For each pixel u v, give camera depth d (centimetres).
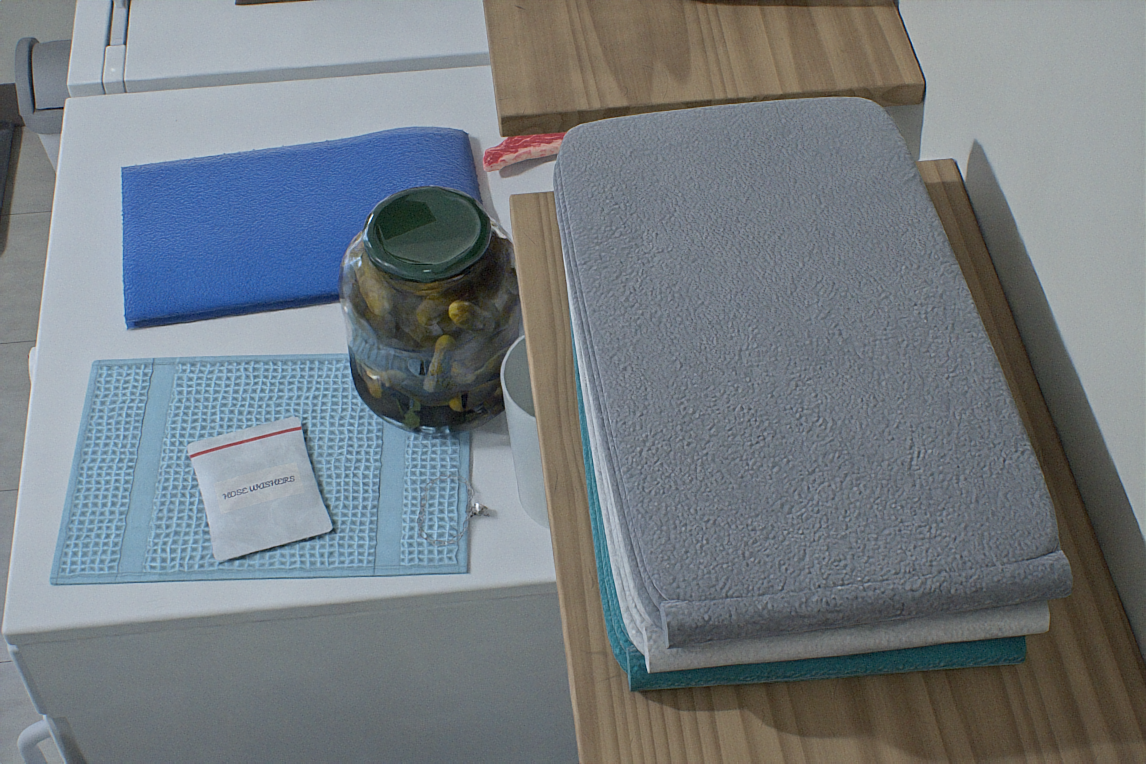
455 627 146.2
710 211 93.8
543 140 175.3
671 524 80.2
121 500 147.8
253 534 144.6
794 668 80.9
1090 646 83.4
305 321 161.6
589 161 96.5
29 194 308.6
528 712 157.9
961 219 102.6
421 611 143.8
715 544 79.5
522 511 147.1
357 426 152.9
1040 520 80.2
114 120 180.3
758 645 79.0
